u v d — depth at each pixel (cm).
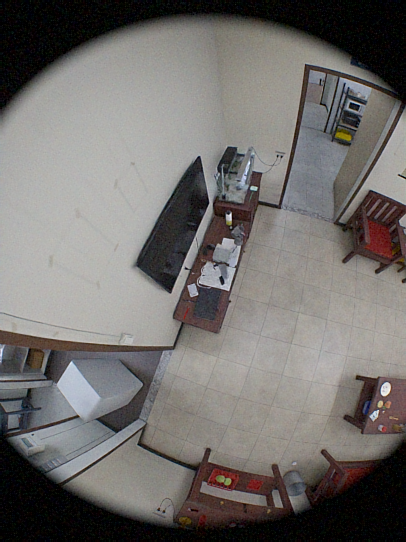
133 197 88.9
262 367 198.7
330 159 313.3
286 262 243.1
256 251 255.1
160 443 173.8
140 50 46.2
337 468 99.0
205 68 97.0
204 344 218.6
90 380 139.2
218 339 218.8
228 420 179.0
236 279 244.2
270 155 195.8
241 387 193.1
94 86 41.3
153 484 108.6
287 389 183.6
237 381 196.5
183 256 152.6
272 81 112.8
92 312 81.3
